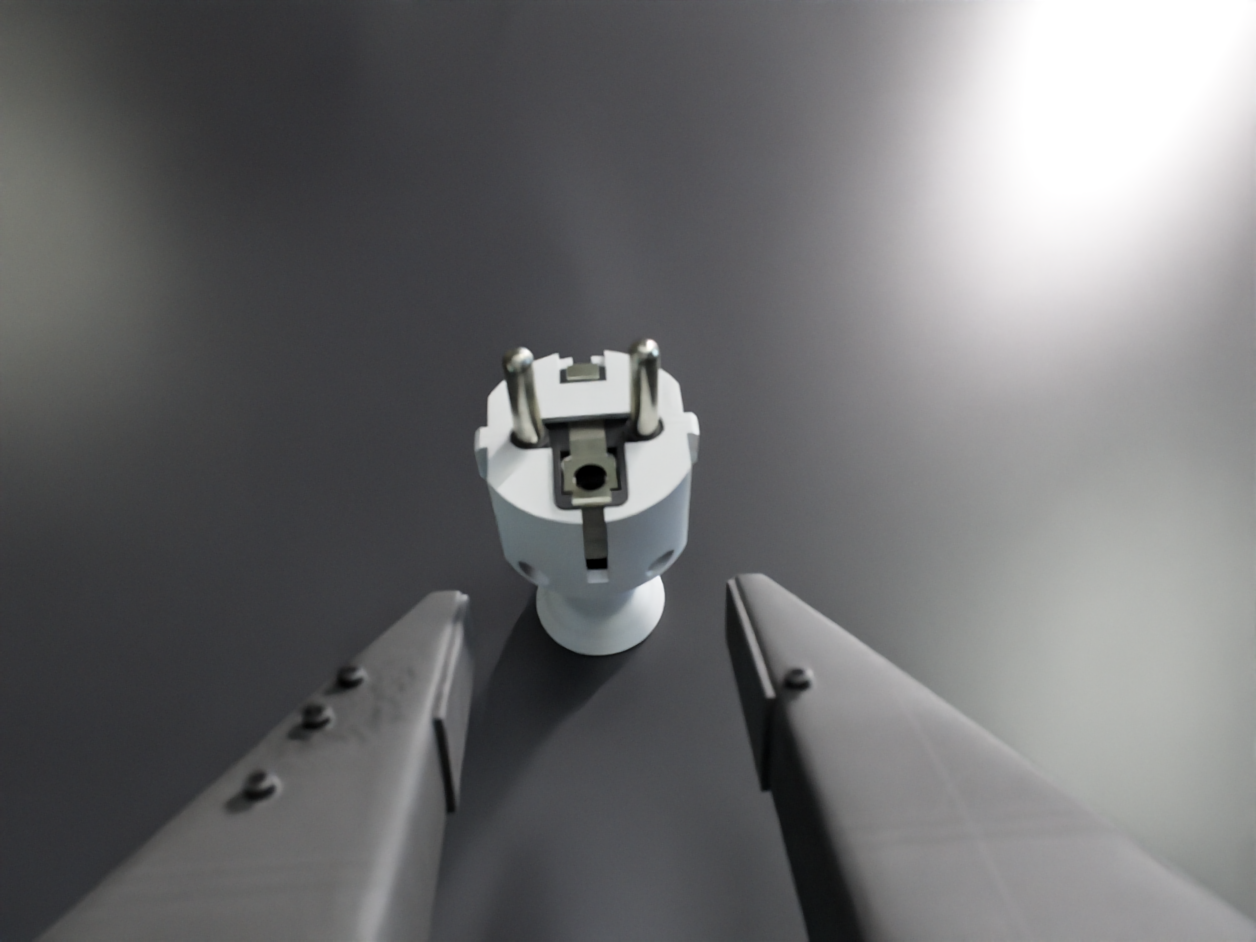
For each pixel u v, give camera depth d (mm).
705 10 351
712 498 212
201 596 197
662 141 299
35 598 197
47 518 210
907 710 100
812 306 251
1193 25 342
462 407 229
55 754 176
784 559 202
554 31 342
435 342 243
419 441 223
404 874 84
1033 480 215
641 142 299
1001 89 316
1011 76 321
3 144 300
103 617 194
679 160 292
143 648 190
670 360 239
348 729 99
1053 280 257
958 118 306
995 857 80
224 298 254
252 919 76
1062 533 206
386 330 246
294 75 325
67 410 230
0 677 186
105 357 241
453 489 214
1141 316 248
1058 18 346
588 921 158
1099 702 181
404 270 261
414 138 301
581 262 263
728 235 270
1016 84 318
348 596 197
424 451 221
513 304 252
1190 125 302
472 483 215
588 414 154
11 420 228
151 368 238
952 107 310
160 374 237
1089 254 263
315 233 271
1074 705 181
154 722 180
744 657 117
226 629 192
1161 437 222
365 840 84
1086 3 353
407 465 218
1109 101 311
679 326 247
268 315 250
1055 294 253
